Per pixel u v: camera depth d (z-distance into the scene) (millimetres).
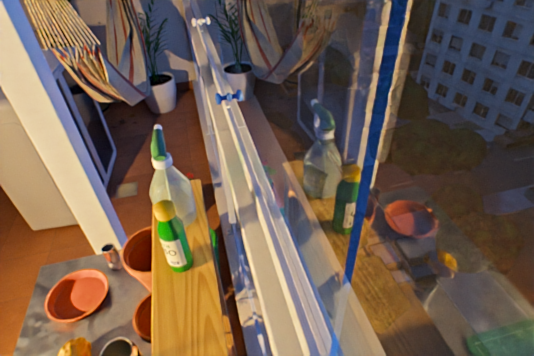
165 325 557
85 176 899
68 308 792
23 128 1715
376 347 1538
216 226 2145
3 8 640
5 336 1653
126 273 865
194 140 2917
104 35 3191
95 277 855
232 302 1739
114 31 2477
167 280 622
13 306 1776
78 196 932
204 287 608
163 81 3188
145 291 823
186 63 3532
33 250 2060
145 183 2502
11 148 1767
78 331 753
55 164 858
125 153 2812
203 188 2431
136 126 3142
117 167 2668
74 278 849
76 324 766
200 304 583
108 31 2457
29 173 1875
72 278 846
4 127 1692
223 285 1817
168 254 597
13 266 1975
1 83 716
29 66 710
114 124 3188
